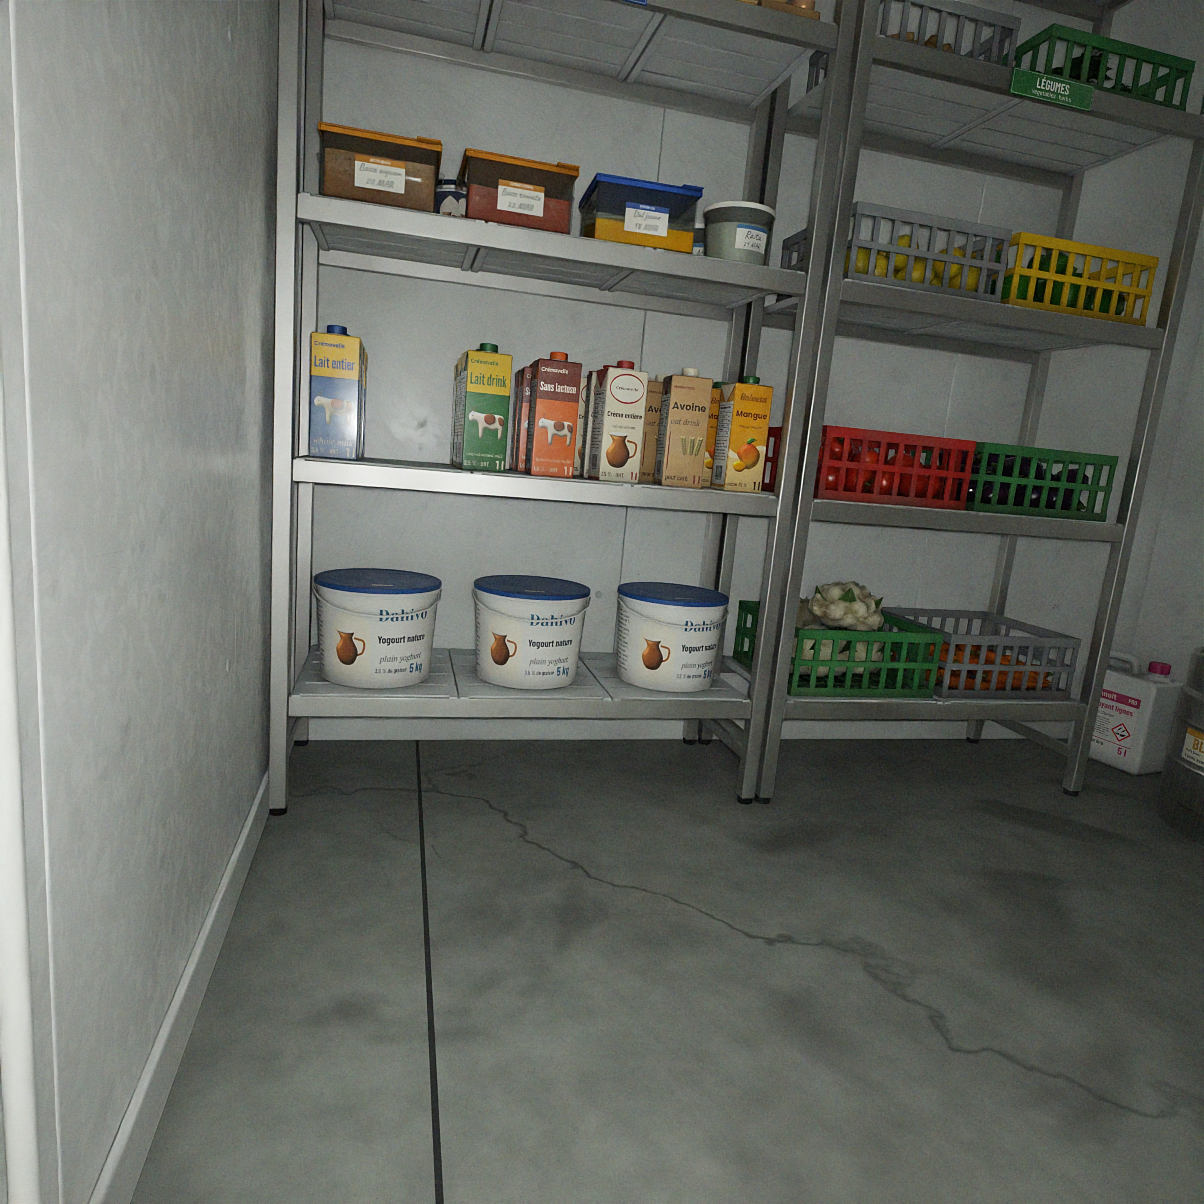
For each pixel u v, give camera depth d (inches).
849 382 74.07
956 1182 30.53
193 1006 34.68
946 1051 37.57
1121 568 67.47
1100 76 59.52
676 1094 33.57
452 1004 37.76
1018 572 82.71
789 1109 33.32
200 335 33.01
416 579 59.58
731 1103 33.36
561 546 70.66
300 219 48.21
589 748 72.36
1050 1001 41.99
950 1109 34.09
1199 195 62.13
